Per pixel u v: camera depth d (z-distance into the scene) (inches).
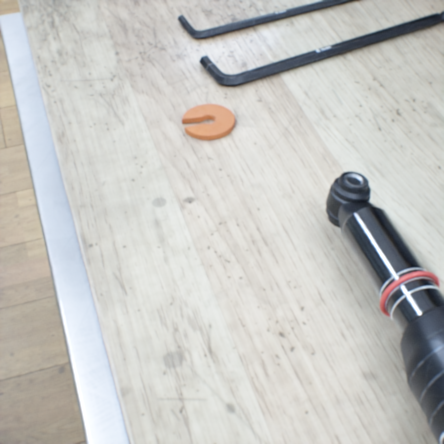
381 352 15.99
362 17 25.49
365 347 16.10
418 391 14.09
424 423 14.80
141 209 19.28
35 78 27.22
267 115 21.87
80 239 18.63
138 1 26.72
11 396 57.25
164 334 16.50
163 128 21.60
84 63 24.07
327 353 16.02
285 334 16.40
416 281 15.34
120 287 17.48
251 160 20.49
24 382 58.09
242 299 17.12
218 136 21.11
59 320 62.20
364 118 21.63
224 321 16.70
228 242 18.38
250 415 15.04
